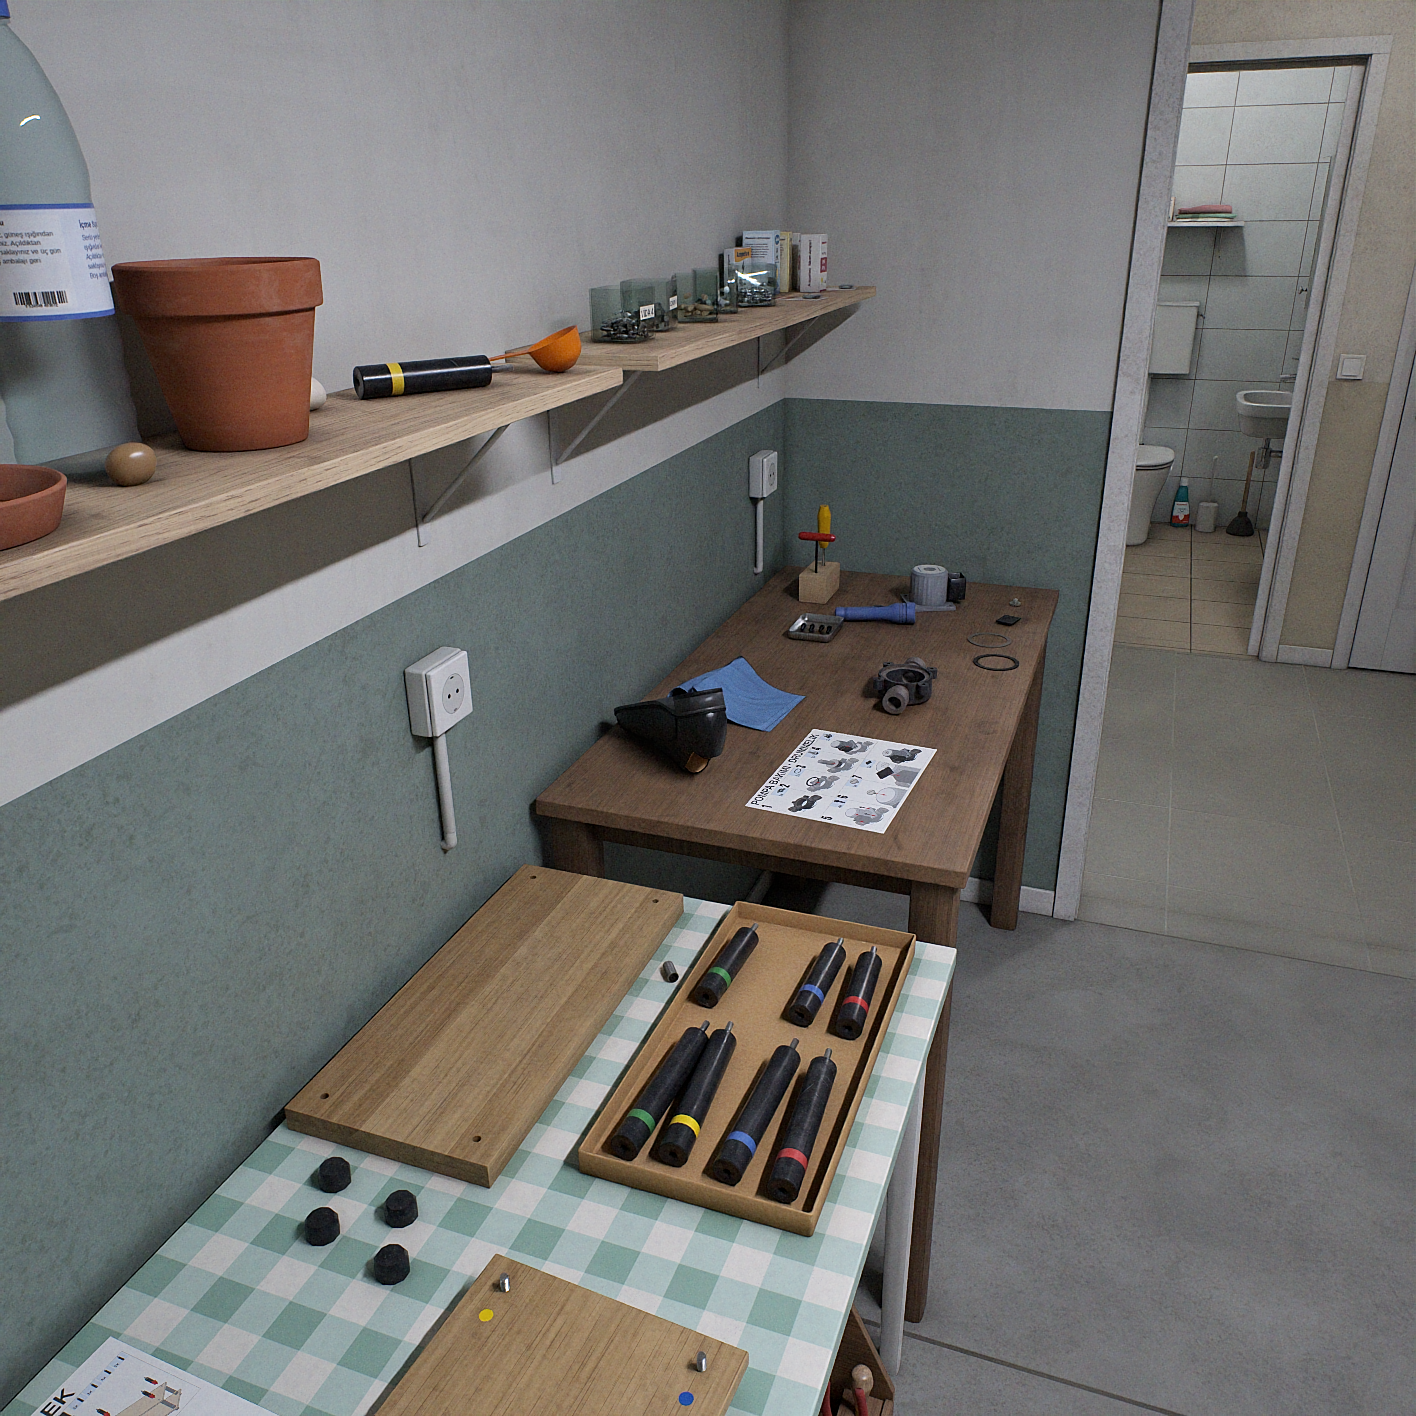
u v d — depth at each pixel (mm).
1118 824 3436
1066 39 2294
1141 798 3580
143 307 899
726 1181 1209
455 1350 994
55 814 993
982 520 2701
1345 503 4297
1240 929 2943
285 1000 1312
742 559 2614
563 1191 1210
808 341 2686
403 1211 1165
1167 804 3543
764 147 2408
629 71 1804
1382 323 4049
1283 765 3769
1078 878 2937
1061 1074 2472
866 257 2574
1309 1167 2229
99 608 1009
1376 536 4304
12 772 949
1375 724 4041
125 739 1053
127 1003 1095
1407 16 3719
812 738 1962
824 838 1660
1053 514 2640
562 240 1677
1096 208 2384
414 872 1525
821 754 1906
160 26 991
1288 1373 1843
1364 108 3833
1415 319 4001
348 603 1327
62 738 990
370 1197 1206
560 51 1605
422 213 1363
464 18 1391
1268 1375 1841
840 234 2575
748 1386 1009
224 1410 996
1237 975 2773
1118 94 2298
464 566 1544
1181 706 4206
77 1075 1051
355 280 1267
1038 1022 2628
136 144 984
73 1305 1081
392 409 1145
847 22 2416
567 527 1804
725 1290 1098
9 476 781
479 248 1482
